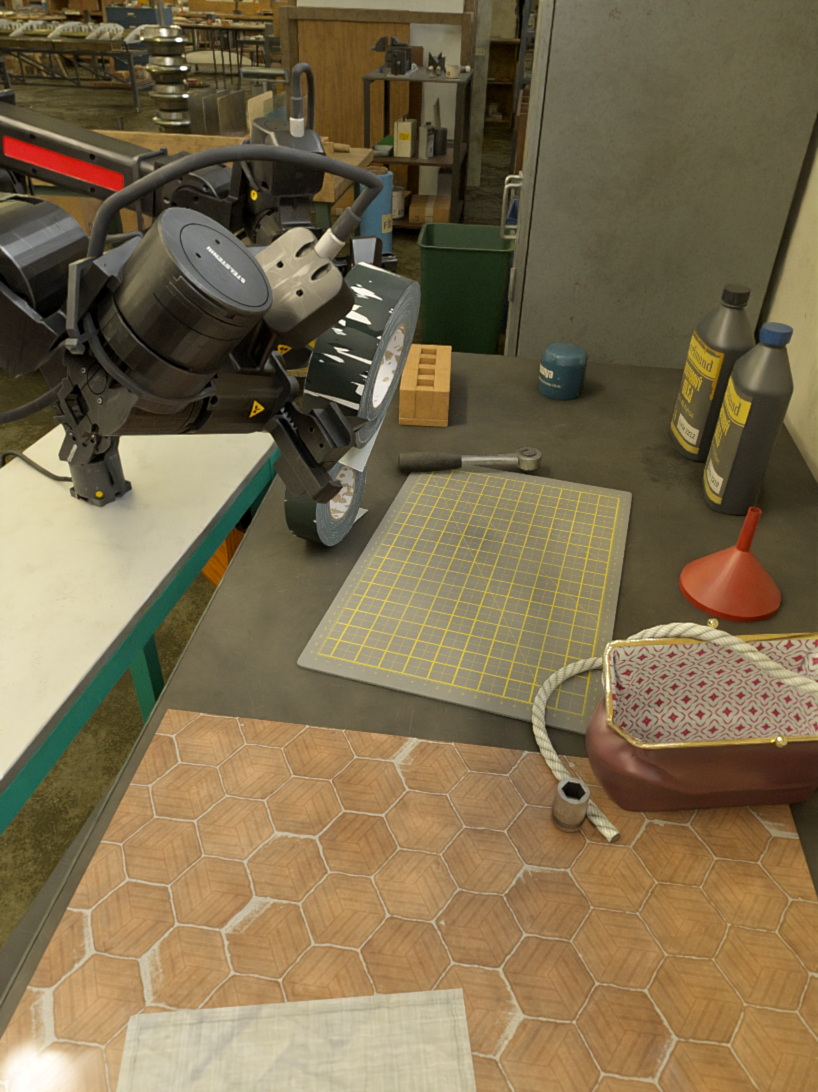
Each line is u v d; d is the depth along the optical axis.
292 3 5.768
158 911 0.586
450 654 0.813
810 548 0.991
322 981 0.548
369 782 0.684
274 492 1.064
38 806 1.685
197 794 0.670
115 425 0.396
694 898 0.605
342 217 0.405
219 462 1.082
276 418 0.480
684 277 1.429
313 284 0.415
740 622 0.872
